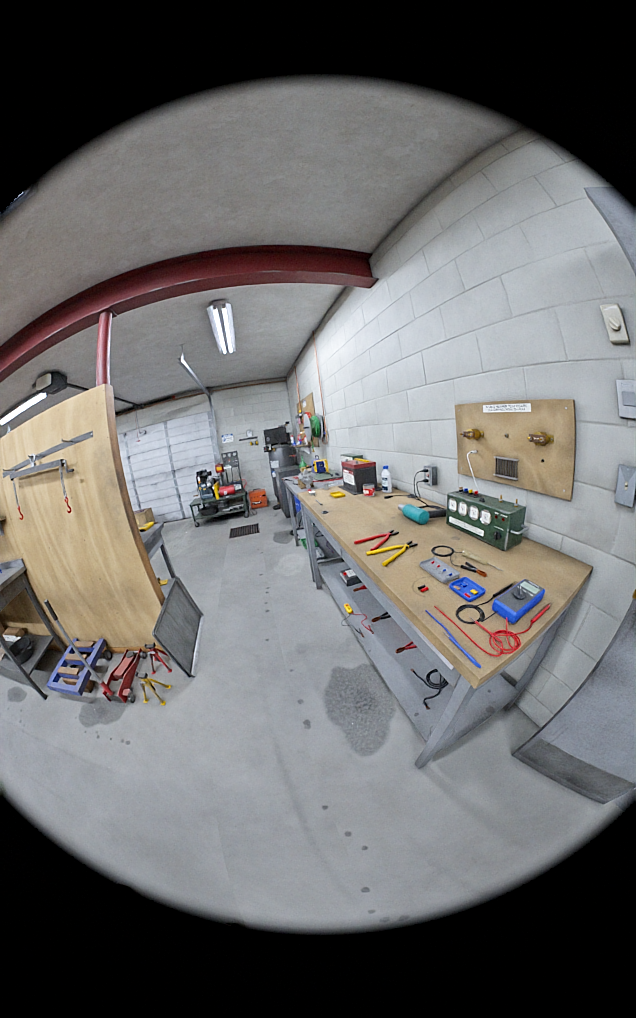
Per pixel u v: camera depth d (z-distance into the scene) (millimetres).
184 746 757
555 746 318
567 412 508
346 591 1804
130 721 812
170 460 4652
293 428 5225
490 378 802
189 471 4831
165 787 477
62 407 908
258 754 779
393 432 1659
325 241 1015
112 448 1104
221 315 1773
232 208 589
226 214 625
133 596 1319
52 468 968
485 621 474
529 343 565
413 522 1130
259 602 2084
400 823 365
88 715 720
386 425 1724
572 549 580
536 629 390
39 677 784
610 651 265
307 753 791
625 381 264
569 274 263
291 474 4094
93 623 1252
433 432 1262
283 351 3308
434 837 246
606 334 266
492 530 781
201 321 1853
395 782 579
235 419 4899
